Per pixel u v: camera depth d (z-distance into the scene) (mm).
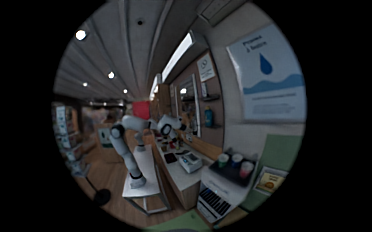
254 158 236
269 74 162
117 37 538
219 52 461
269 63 140
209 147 667
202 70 665
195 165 498
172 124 589
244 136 354
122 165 1157
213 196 251
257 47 166
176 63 825
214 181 229
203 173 319
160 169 1307
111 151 1170
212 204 174
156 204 379
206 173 301
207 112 568
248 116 329
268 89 189
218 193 175
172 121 589
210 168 323
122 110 6013
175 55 829
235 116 435
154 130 2935
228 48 362
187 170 488
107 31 323
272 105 174
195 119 845
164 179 985
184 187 320
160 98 1483
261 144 221
